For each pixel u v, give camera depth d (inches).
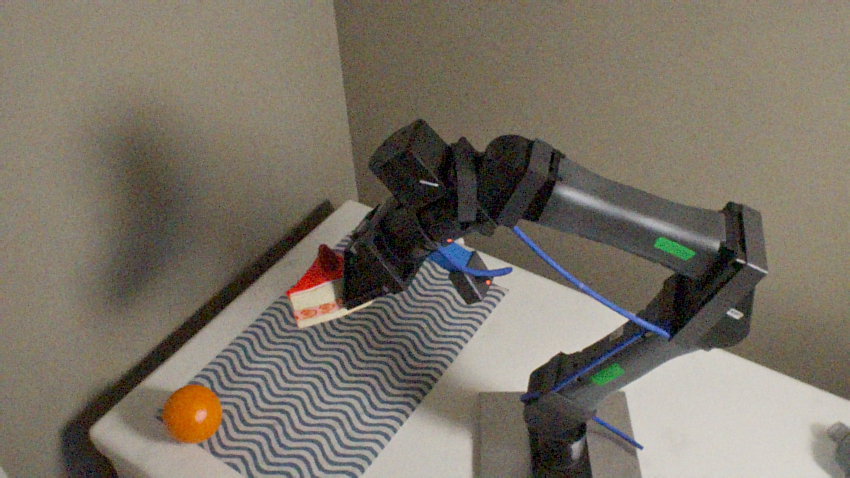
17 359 42.78
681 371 46.21
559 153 30.53
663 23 42.06
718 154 44.75
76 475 49.58
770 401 44.39
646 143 47.03
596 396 36.37
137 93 43.41
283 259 54.91
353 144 62.46
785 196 43.92
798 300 47.42
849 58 37.80
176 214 49.10
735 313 30.26
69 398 46.89
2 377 42.36
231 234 54.16
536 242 57.23
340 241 55.96
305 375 47.13
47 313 43.40
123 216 45.58
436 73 53.19
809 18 37.77
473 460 42.39
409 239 32.72
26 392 44.05
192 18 44.84
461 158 30.57
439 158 30.82
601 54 45.25
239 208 53.93
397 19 52.36
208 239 52.37
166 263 49.84
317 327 49.95
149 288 49.33
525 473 41.05
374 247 32.81
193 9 44.68
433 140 31.02
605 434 42.60
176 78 45.37
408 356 47.88
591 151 49.67
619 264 53.90
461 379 46.46
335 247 55.51
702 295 30.21
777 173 43.38
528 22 46.77
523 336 48.72
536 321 49.60
